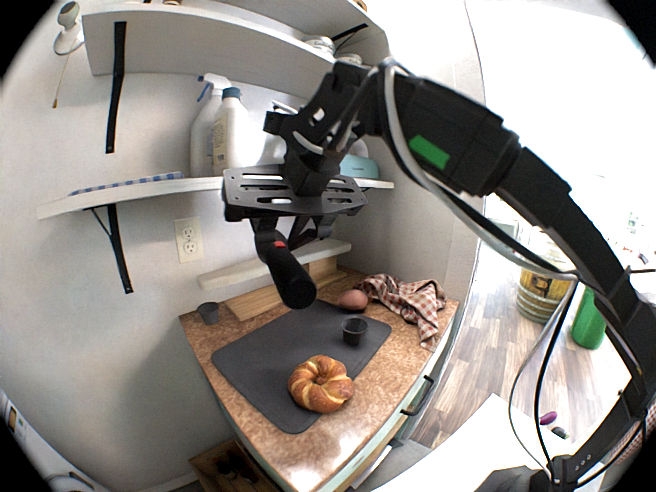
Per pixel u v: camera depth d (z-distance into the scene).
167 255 0.446
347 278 0.769
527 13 0.401
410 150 0.086
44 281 0.185
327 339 0.443
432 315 0.462
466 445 0.278
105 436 0.246
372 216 0.767
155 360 0.433
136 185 0.199
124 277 0.352
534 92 1.311
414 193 0.641
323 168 0.166
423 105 0.073
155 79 0.303
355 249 0.852
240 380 0.315
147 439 0.372
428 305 0.477
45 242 0.186
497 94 1.721
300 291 0.183
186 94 0.378
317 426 0.245
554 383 0.837
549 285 1.448
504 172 0.081
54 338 0.194
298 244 0.268
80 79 0.149
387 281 0.639
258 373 0.337
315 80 0.503
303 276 0.183
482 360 1.309
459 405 0.973
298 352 0.400
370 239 0.793
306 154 0.164
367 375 0.346
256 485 0.549
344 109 0.114
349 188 0.236
